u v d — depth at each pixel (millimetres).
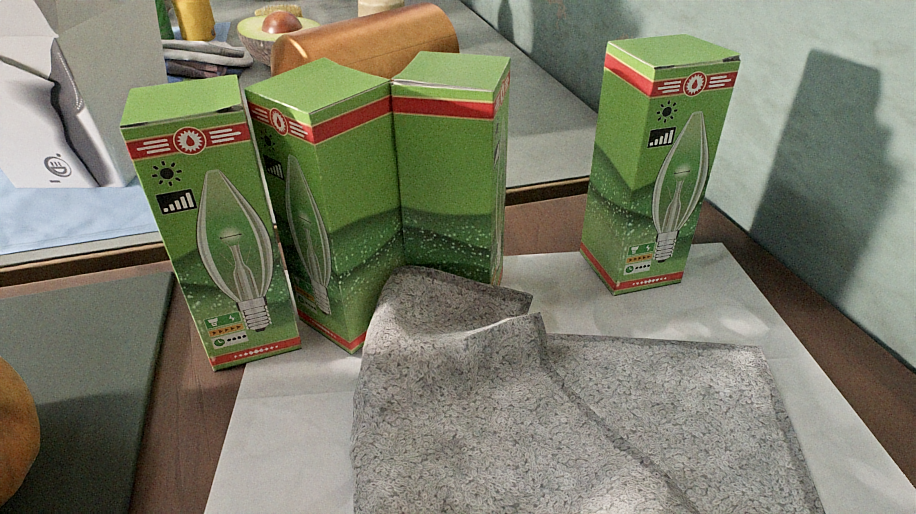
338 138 194
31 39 300
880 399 222
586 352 239
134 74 370
